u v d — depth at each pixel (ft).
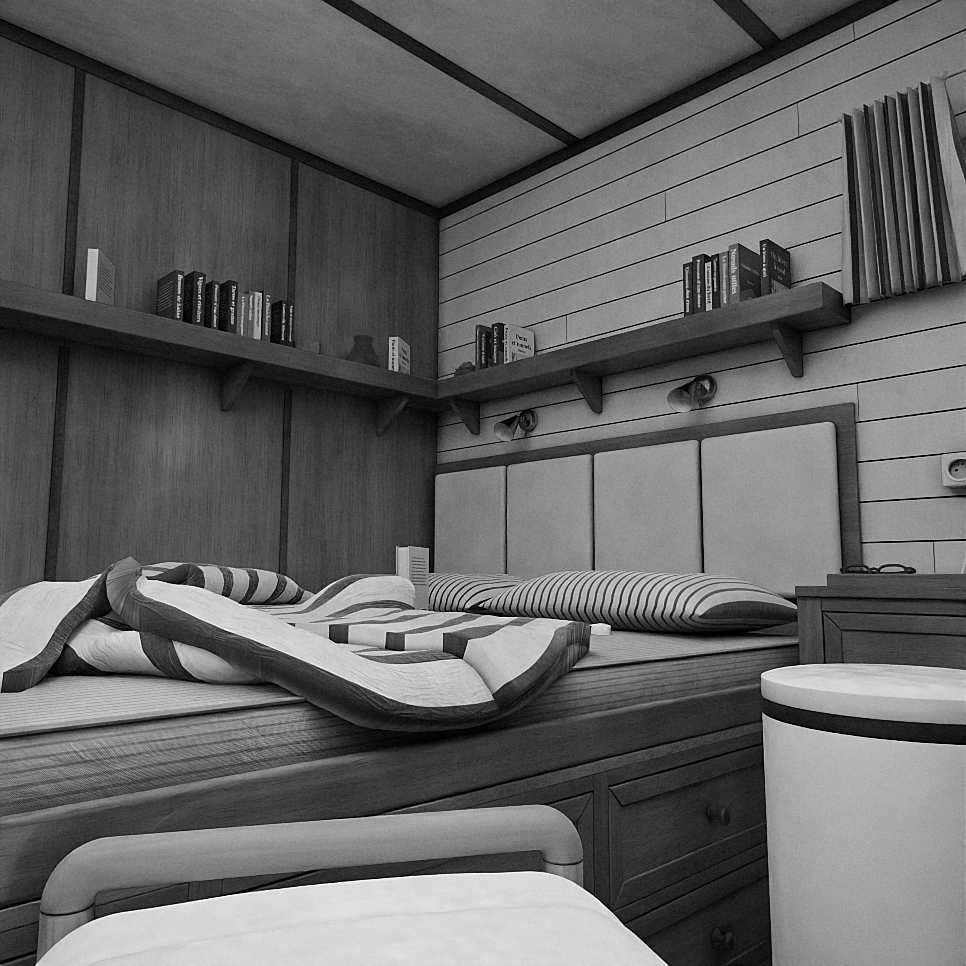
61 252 6.535
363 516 8.397
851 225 5.721
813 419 6.049
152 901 2.173
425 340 9.189
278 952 1.561
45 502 6.306
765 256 6.036
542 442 8.041
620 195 7.594
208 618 2.811
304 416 7.994
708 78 6.990
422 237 9.280
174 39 6.565
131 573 3.075
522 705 3.178
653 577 5.315
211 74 7.009
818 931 2.817
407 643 3.230
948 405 5.455
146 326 6.391
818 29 6.317
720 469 6.446
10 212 6.300
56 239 6.516
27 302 5.808
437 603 6.610
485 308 8.797
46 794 2.127
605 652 4.149
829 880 2.792
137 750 2.295
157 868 1.935
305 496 7.931
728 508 6.368
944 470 5.330
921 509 5.520
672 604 4.935
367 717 2.689
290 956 1.544
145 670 2.812
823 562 5.805
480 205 8.993
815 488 5.890
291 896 1.837
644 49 6.647
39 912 1.988
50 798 2.133
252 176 7.802
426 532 8.976
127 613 2.897
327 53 6.716
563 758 3.362
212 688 2.700
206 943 1.614
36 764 2.117
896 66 5.889
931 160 5.359
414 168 8.564
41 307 5.870
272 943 1.600
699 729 4.096
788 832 2.969
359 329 8.550
